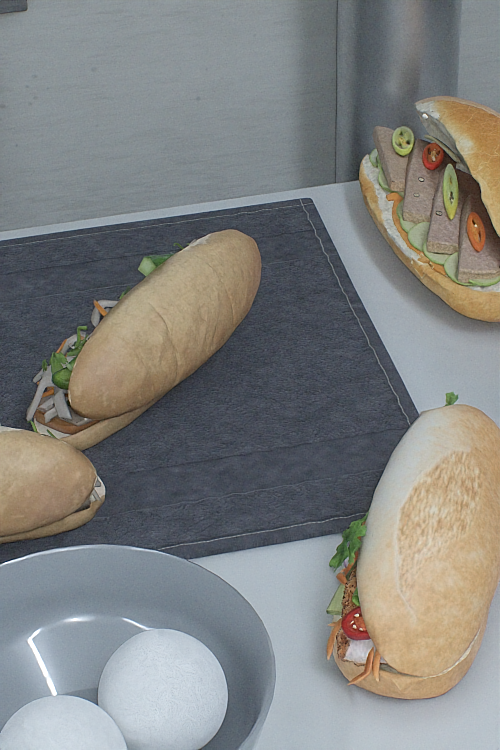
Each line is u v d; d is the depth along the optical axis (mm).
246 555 1101
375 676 974
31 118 1484
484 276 1270
